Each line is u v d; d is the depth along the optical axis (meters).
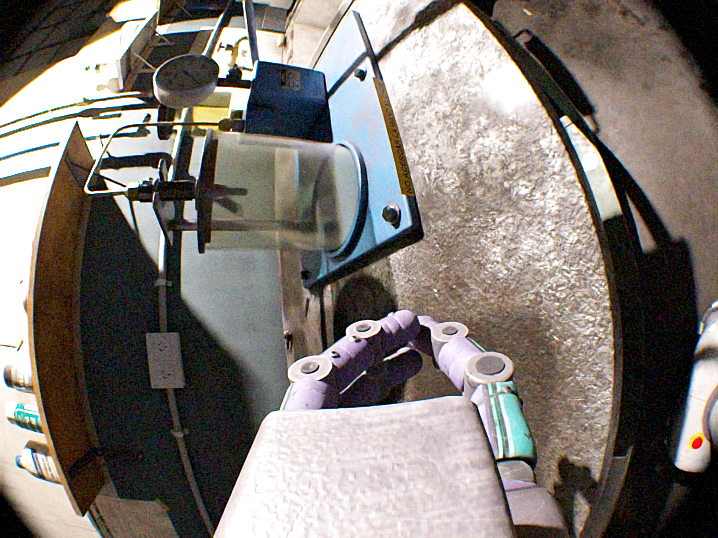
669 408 0.328
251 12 0.264
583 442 0.099
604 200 0.515
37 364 0.255
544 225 0.137
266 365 0.659
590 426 0.098
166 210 0.298
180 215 0.638
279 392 0.656
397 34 0.241
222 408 0.583
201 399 0.566
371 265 0.315
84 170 0.473
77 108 0.493
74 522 0.226
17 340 0.321
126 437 0.444
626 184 0.541
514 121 0.145
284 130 0.440
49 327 0.328
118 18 0.503
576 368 0.115
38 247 0.295
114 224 0.546
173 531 0.400
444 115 0.202
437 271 0.224
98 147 0.538
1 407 0.216
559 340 0.128
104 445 0.403
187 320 0.597
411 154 0.245
